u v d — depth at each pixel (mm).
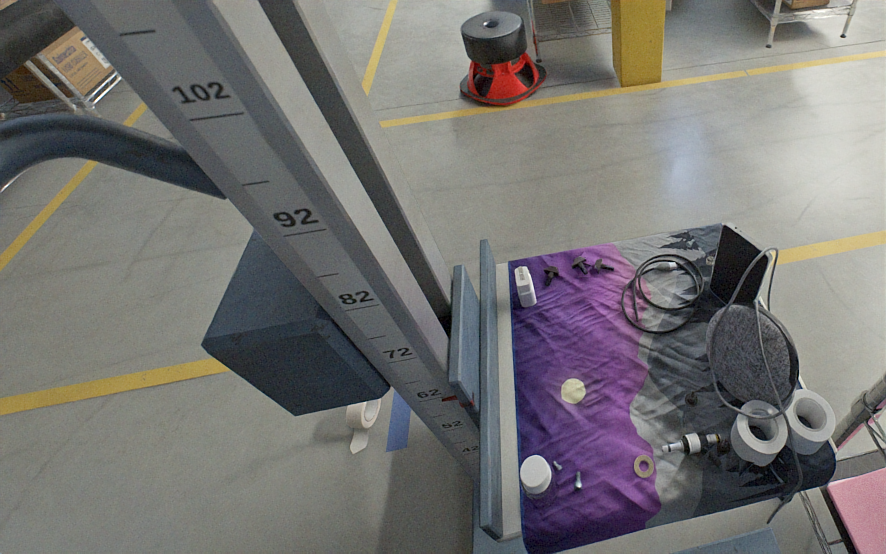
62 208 1779
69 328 1405
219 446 1153
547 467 485
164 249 1615
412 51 2581
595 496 532
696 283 730
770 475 544
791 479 550
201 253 1597
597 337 675
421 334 434
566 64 2423
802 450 550
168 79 233
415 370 475
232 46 229
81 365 1318
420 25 2812
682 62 2397
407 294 410
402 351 446
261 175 282
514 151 1930
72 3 204
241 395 1242
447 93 2263
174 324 1402
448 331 541
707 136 1957
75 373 1302
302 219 311
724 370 595
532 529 514
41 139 240
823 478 566
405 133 2044
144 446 1159
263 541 1011
